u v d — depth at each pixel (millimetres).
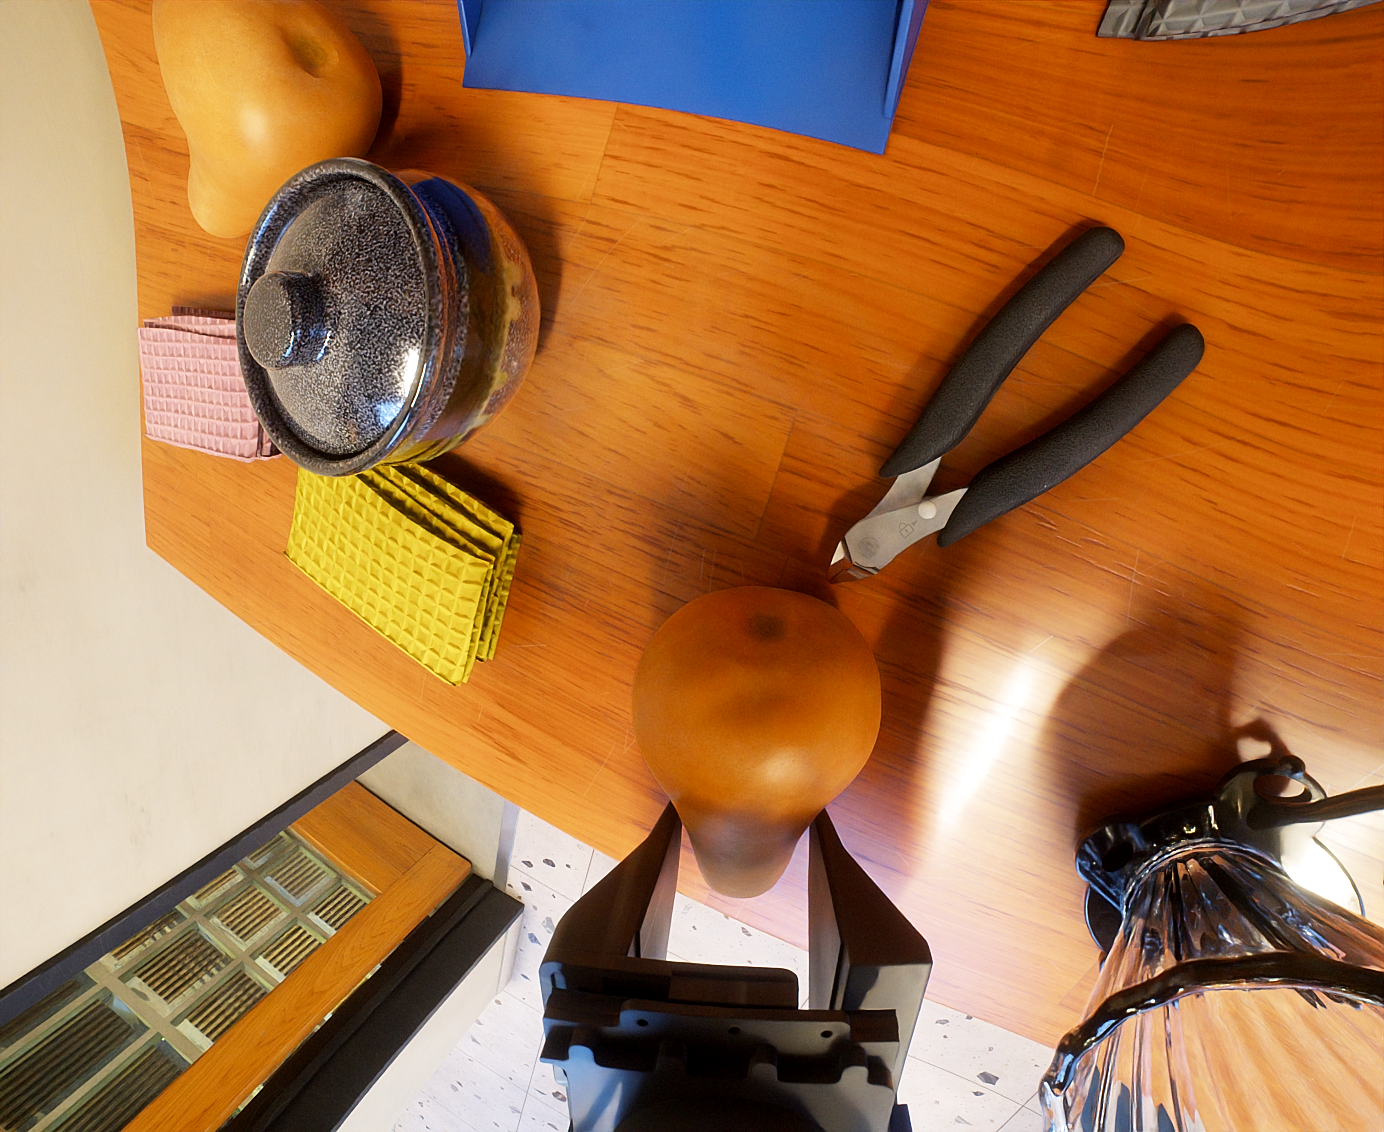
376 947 1369
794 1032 129
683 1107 127
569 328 217
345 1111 1078
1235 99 136
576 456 229
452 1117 2372
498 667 267
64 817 439
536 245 213
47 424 347
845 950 151
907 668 208
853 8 156
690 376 208
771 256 189
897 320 181
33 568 366
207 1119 995
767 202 184
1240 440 154
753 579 218
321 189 159
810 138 175
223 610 530
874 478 196
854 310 185
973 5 148
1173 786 184
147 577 444
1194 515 164
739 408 205
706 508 217
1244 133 136
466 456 246
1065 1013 219
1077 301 162
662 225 197
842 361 190
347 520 243
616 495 228
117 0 252
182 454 320
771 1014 130
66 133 314
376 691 301
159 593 459
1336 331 140
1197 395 156
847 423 195
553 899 1633
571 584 244
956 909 224
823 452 199
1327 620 156
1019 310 160
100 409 370
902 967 143
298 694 662
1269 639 163
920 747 213
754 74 171
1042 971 218
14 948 449
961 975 231
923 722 210
